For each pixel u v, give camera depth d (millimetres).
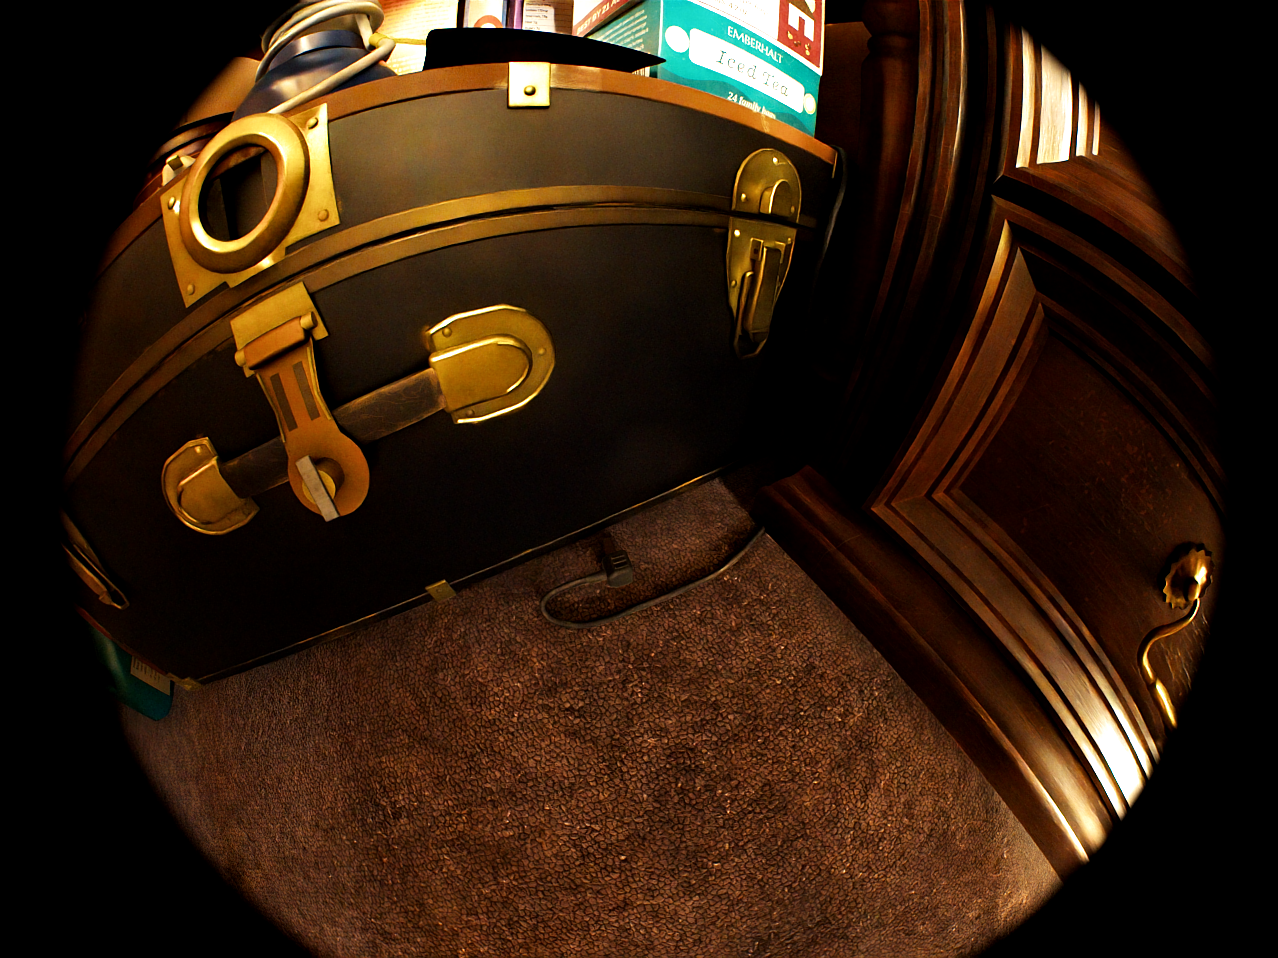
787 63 106
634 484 276
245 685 127
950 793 110
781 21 76
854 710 178
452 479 179
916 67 87
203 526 82
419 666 192
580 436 214
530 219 115
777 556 278
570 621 228
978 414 128
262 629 136
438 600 230
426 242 98
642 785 152
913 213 114
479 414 164
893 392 177
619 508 286
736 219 161
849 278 294
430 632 213
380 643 198
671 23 71
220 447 79
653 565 271
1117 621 53
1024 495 117
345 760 124
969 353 114
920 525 174
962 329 110
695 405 255
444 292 117
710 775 156
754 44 91
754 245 176
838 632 225
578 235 132
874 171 198
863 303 300
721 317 211
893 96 126
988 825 74
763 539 291
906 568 192
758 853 114
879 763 145
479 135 79
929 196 98
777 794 143
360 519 155
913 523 178
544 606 231
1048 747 71
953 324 115
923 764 135
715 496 327
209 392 65
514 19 94
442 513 189
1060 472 93
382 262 92
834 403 396
